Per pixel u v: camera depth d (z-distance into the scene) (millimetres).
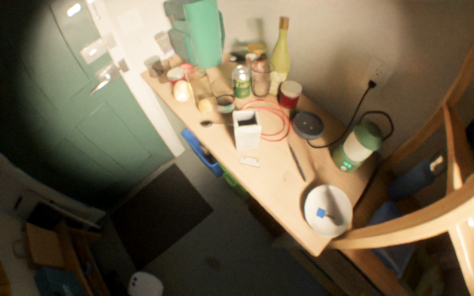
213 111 616
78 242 976
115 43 596
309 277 1004
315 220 397
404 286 237
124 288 1006
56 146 682
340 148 437
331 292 845
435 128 226
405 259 262
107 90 762
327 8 329
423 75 216
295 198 441
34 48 286
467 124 114
